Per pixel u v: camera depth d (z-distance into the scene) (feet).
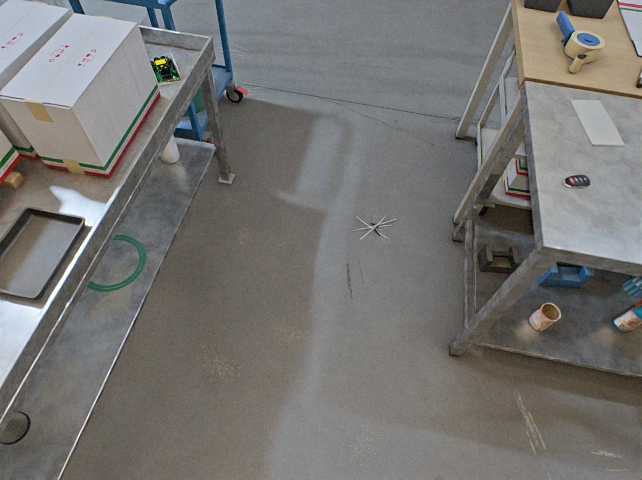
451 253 6.570
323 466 4.877
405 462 4.940
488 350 5.736
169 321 5.749
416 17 10.283
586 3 5.134
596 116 4.208
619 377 5.616
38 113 3.527
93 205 3.938
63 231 3.755
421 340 5.769
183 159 6.328
